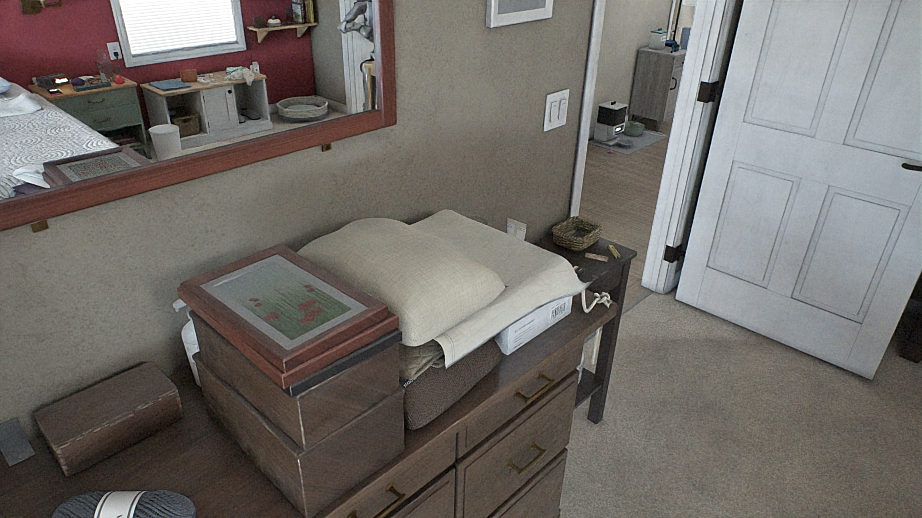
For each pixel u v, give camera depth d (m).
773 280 2.857
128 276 1.186
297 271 1.063
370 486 1.074
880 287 2.560
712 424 2.478
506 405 1.449
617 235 3.886
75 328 1.149
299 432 0.923
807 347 2.858
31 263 1.057
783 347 2.925
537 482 1.759
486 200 1.907
